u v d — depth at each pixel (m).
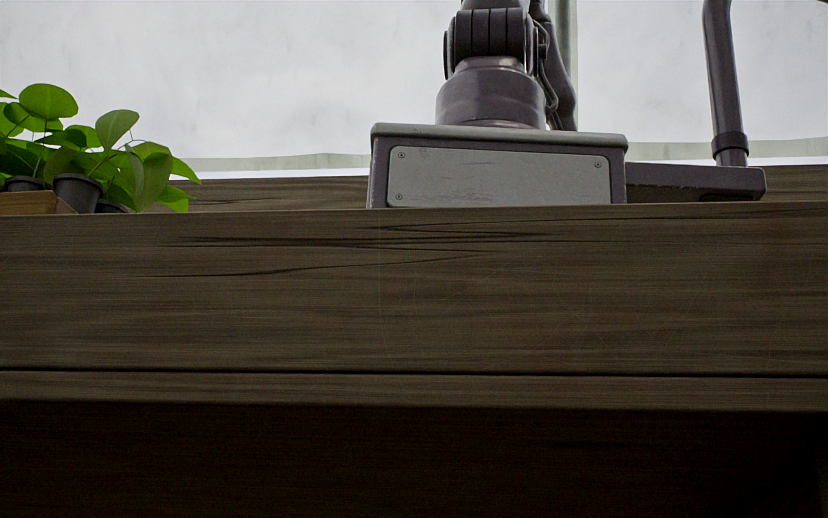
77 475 0.752
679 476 0.624
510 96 0.782
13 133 0.864
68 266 0.560
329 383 0.504
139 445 0.624
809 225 0.503
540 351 0.495
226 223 0.557
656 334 0.489
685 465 0.590
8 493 0.868
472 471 0.647
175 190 0.852
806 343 0.476
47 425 0.581
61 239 0.569
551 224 0.525
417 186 0.695
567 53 1.493
